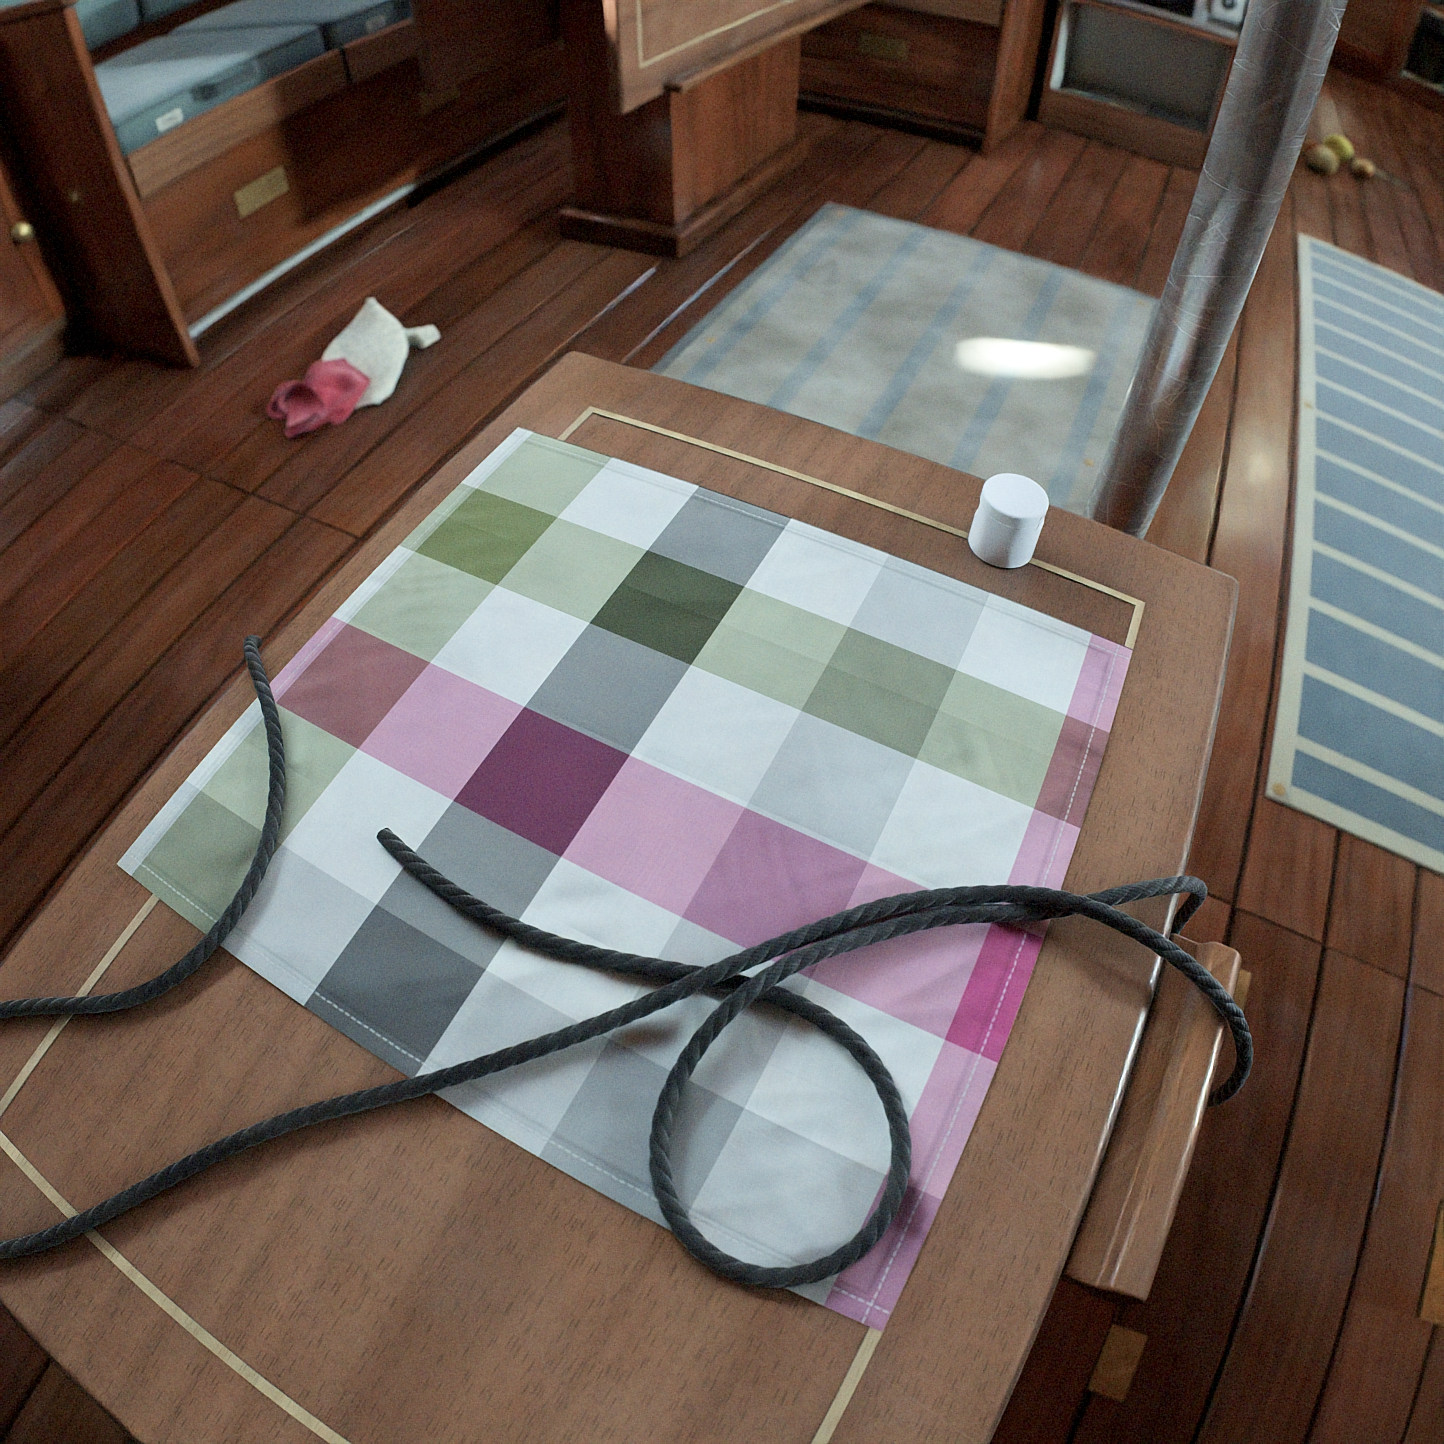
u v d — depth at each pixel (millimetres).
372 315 1333
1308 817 873
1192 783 350
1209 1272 624
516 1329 240
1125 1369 584
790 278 1460
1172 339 395
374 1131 274
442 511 439
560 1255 253
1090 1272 251
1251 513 1147
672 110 1308
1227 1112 703
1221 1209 654
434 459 1191
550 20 1298
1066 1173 266
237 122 1194
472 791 348
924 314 1400
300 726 365
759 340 1344
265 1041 290
